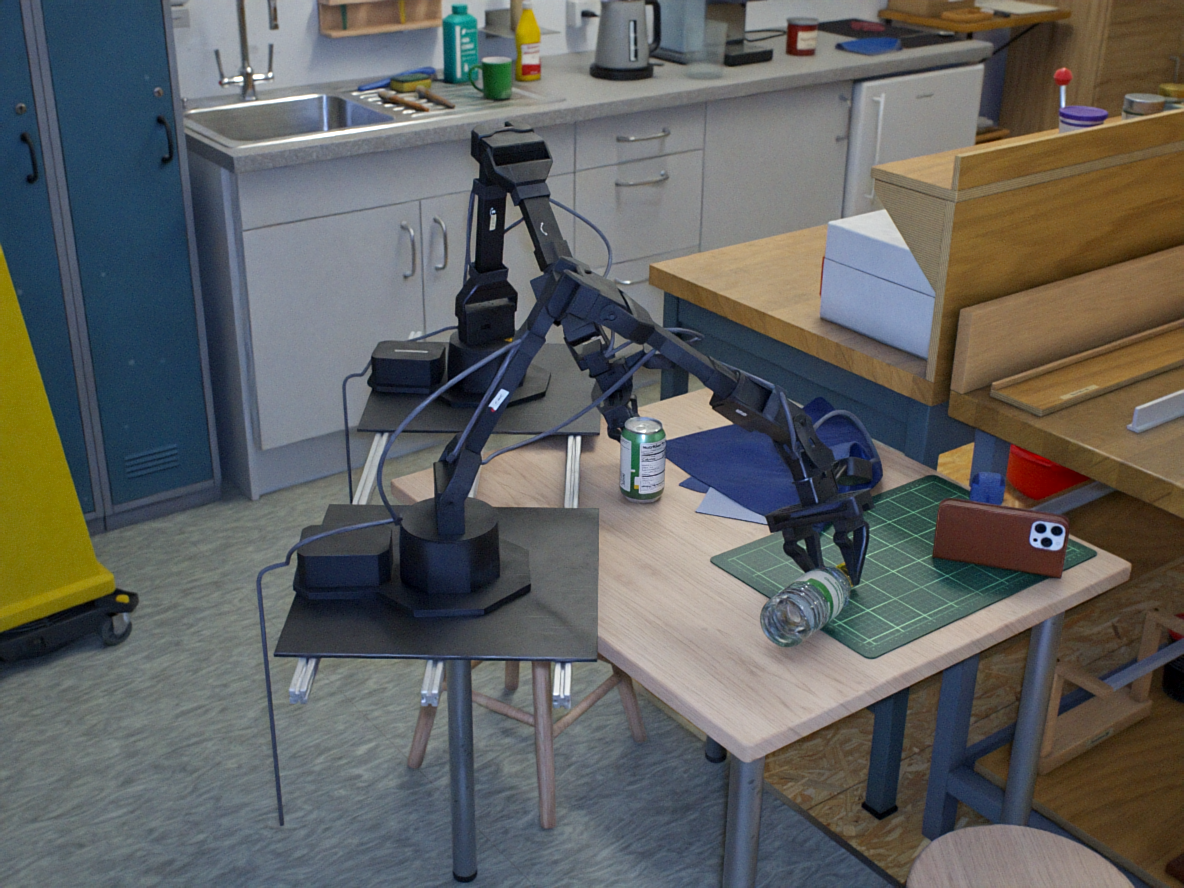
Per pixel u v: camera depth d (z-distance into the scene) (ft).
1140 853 7.542
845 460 6.285
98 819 8.587
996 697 9.802
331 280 11.795
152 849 8.358
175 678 9.896
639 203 13.425
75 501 9.891
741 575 6.392
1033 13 16.849
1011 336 7.410
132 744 9.236
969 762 8.396
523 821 8.613
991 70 18.605
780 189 14.433
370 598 6.034
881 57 14.637
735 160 13.943
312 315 11.804
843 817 8.677
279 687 9.815
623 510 6.948
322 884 8.116
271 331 11.634
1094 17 17.112
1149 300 8.059
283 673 9.964
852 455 7.122
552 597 6.057
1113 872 6.119
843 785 8.947
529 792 8.853
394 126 11.718
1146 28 17.442
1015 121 18.363
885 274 7.737
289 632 5.795
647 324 5.733
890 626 6.031
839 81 14.395
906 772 9.068
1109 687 7.657
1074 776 8.107
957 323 7.324
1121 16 17.076
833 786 8.937
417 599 5.974
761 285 8.709
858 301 7.947
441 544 5.931
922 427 7.610
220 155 10.988
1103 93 17.387
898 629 6.011
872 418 7.957
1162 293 8.113
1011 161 7.128
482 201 7.534
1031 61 17.957
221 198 11.178
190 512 12.047
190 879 8.140
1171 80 18.115
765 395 6.059
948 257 7.105
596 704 9.680
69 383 11.068
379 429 7.542
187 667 10.016
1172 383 7.496
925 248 7.209
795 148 14.359
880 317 7.843
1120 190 7.758
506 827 8.563
